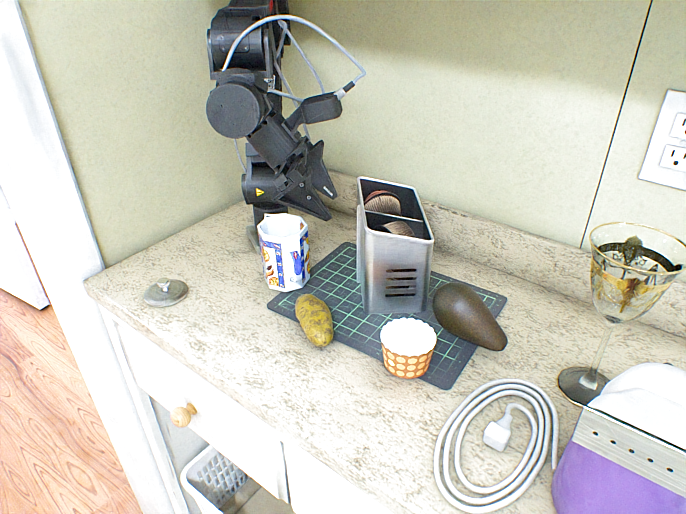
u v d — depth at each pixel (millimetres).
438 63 754
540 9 635
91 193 813
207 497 1212
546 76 667
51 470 1537
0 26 625
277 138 650
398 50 785
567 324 720
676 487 333
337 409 602
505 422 560
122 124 814
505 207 792
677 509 409
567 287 767
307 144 743
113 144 814
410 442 562
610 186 679
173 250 899
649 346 681
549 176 726
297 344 695
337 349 686
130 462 1164
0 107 663
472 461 541
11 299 2250
